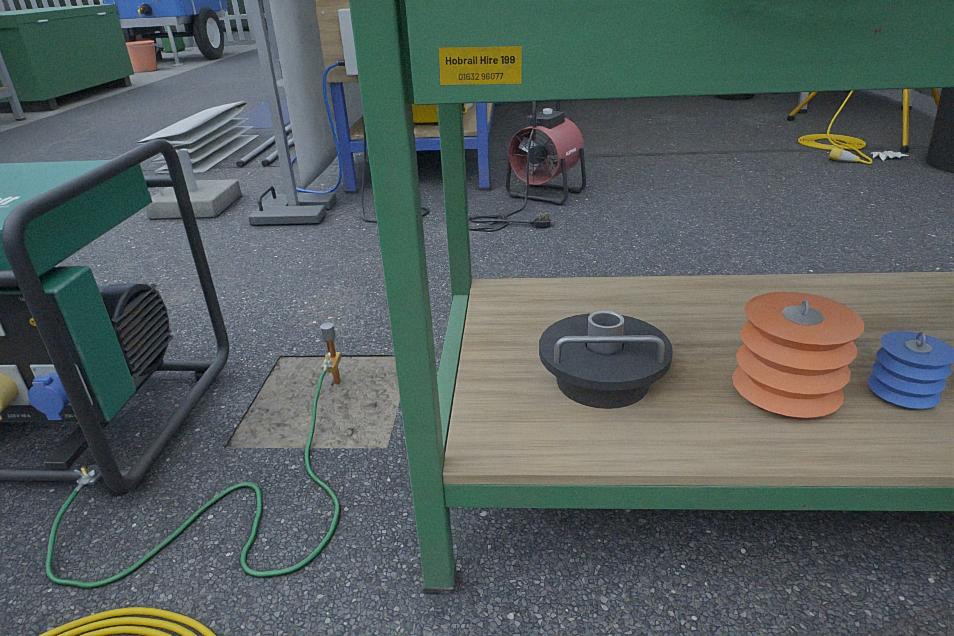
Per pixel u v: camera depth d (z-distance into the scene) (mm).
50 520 1048
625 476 777
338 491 1078
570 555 941
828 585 876
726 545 944
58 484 1123
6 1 8269
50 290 926
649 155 2805
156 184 1229
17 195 1004
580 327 966
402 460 1139
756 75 535
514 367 993
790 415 831
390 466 1127
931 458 777
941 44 516
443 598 887
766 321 828
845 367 840
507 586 899
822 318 823
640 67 537
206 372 1340
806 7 508
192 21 6601
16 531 1030
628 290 1205
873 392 897
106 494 1096
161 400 1335
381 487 1082
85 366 988
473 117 2632
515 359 1013
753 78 536
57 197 896
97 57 4998
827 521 975
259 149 3134
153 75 5976
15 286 941
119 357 1068
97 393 1014
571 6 518
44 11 4440
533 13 522
